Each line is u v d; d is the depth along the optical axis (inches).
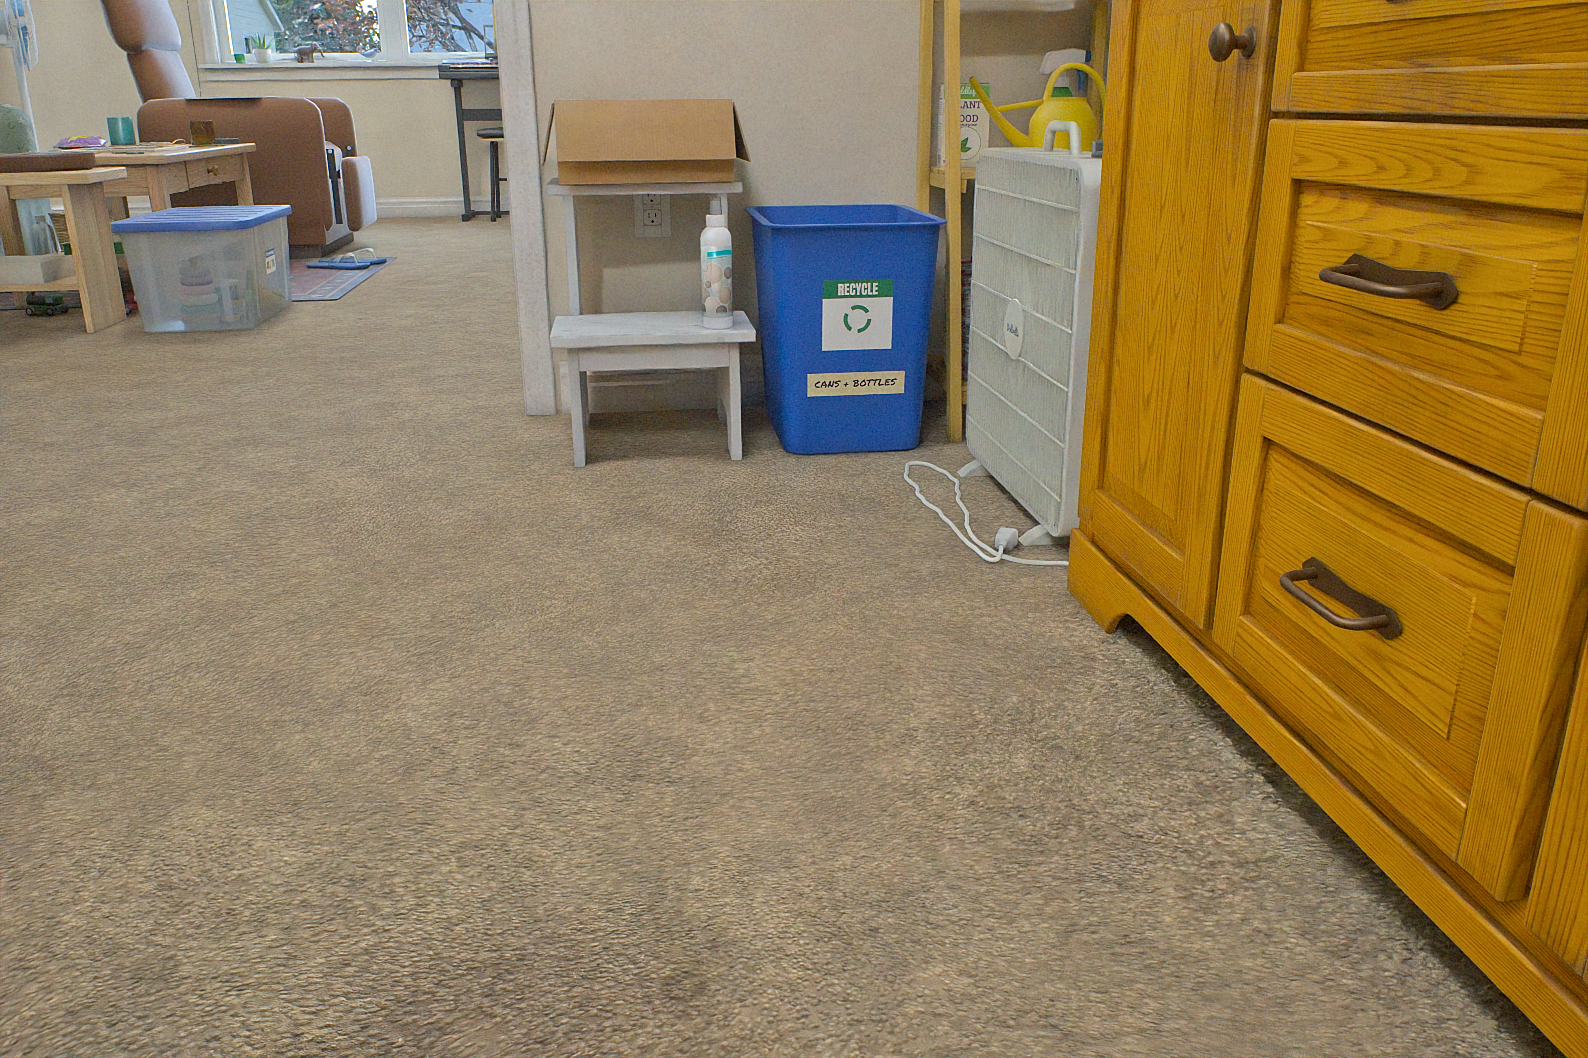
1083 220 60.47
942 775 45.35
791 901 38.27
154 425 95.19
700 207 94.58
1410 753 34.08
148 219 134.55
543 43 89.31
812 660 54.70
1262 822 42.25
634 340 80.51
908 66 93.31
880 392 84.96
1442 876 33.61
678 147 81.90
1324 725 38.09
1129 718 49.42
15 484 80.62
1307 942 36.20
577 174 82.52
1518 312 28.86
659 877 39.48
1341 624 34.60
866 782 44.92
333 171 197.95
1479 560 31.11
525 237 93.13
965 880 39.24
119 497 77.80
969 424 83.00
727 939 36.54
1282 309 39.89
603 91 90.93
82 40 246.66
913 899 38.33
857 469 82.75
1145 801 43.58
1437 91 31.22
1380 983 34.47
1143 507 51.73
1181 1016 33.32
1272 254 39.76
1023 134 88.57
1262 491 41.92
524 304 94.73
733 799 43.87
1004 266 73.67
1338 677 37.84
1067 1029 32.90
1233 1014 33.37
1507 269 29.15
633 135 81.43
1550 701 28.67
